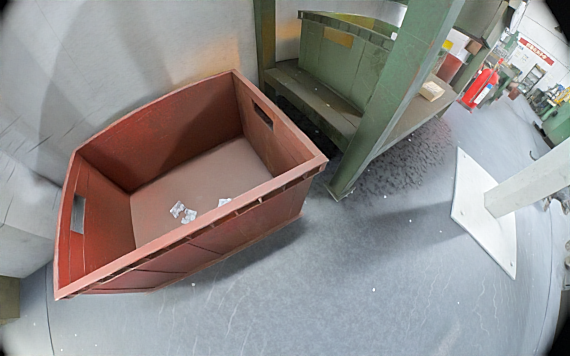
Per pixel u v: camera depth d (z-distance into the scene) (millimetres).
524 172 272
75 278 159
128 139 357
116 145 343
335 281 371
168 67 407
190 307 331
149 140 403
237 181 504
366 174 531
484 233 377
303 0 415
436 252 382
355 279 370
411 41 132
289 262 400
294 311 336
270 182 219
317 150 246
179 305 331
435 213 449
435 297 313
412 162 561
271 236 434
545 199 423
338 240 425
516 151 669
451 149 613
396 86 187
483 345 189
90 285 150
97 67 270
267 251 414
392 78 185
